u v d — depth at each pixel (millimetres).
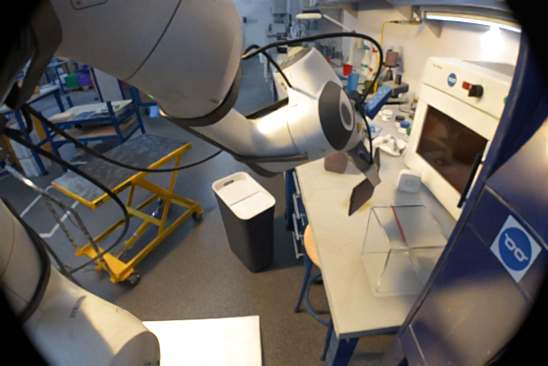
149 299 1389
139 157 1497
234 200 1369
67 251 1694
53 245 1742
